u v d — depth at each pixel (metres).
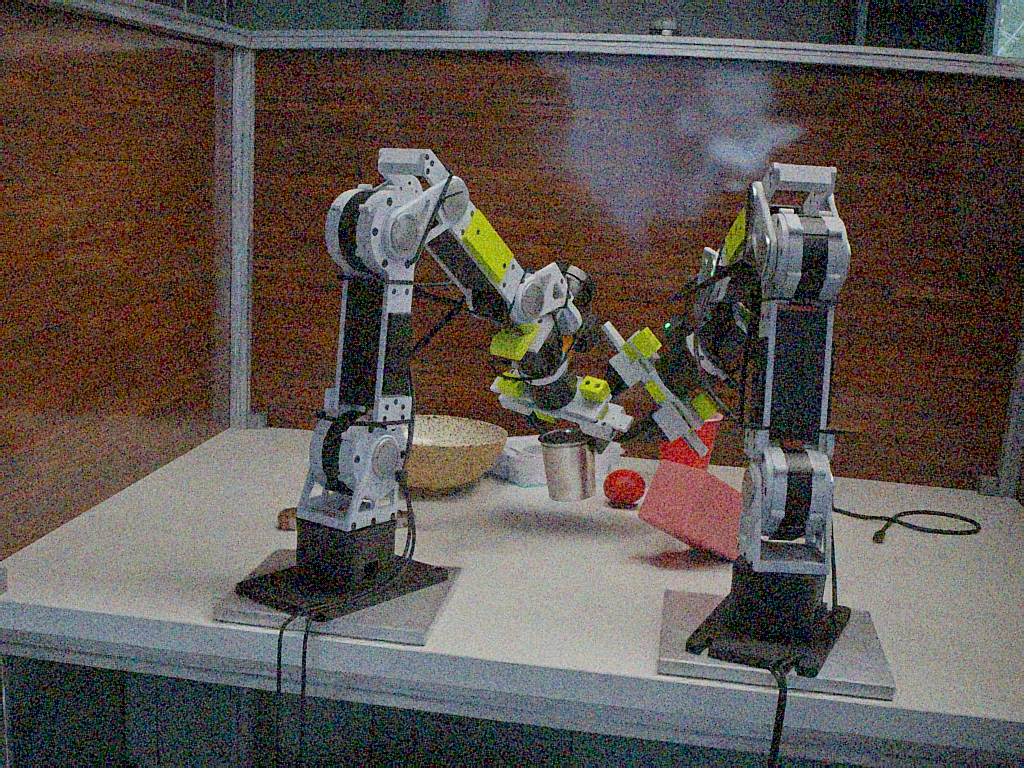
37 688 2.383
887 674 1.207
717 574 1.546
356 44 2.032
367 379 1.356
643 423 1.622
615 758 2.474
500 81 2.015
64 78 1.546
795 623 1.253
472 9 2.554
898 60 1.815
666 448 1.889
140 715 2.765
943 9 2.318
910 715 1.172
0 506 1.527
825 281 1.206
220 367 2.213
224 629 1.349
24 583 1.468
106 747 2.715
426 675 1.300
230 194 2.161
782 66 1.887
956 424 1.971
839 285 1.212
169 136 1.881
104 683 2.669
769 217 1.243
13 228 1.476
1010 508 1.892
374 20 2.522
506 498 1.865
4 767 1.523
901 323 1.951
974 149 1.841
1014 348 1.910
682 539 1.595
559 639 1.329
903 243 1.914
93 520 1.717
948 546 1.685
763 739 1.237
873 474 2.033
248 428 2.287
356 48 2.037
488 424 1.937
